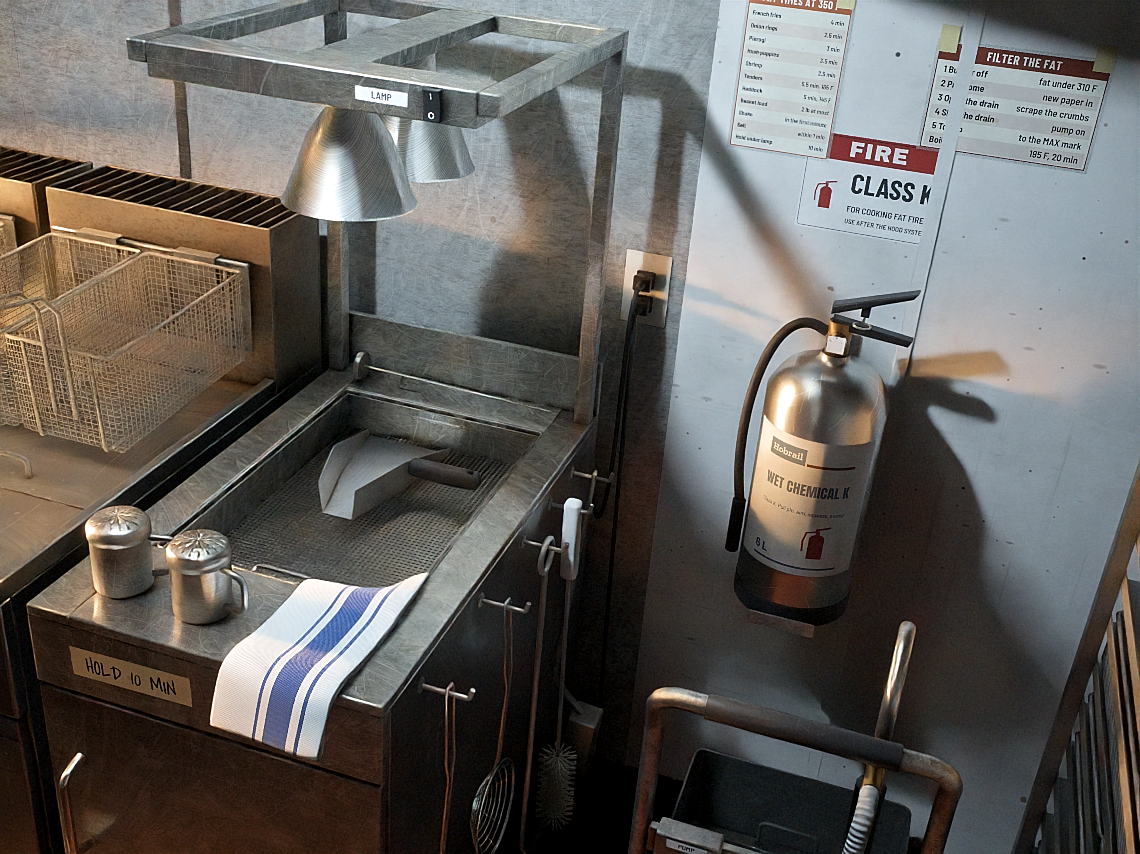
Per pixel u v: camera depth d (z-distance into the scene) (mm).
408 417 1946
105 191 1938
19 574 1455
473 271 2012
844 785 2206
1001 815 2127
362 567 1736
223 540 1401
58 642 1426
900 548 1976
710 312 1911
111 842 1554
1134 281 1694
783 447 1757
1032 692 2008
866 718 2132
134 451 1743
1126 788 1493
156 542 1547
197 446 1768
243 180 2079
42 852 1620
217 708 1336
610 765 2351
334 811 1396
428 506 1793
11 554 1496
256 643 1362
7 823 1608
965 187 1713
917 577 1988
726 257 1866
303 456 1862
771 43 1714
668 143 1821
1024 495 1873
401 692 1352
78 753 1497
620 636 2226
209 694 1381
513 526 1641
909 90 1684
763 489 1811
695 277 1895
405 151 1560
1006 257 1735
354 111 1408
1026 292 1746
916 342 1827
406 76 1303
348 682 1337
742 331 1907
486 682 1665
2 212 1978
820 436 1721
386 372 1982
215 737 1411
